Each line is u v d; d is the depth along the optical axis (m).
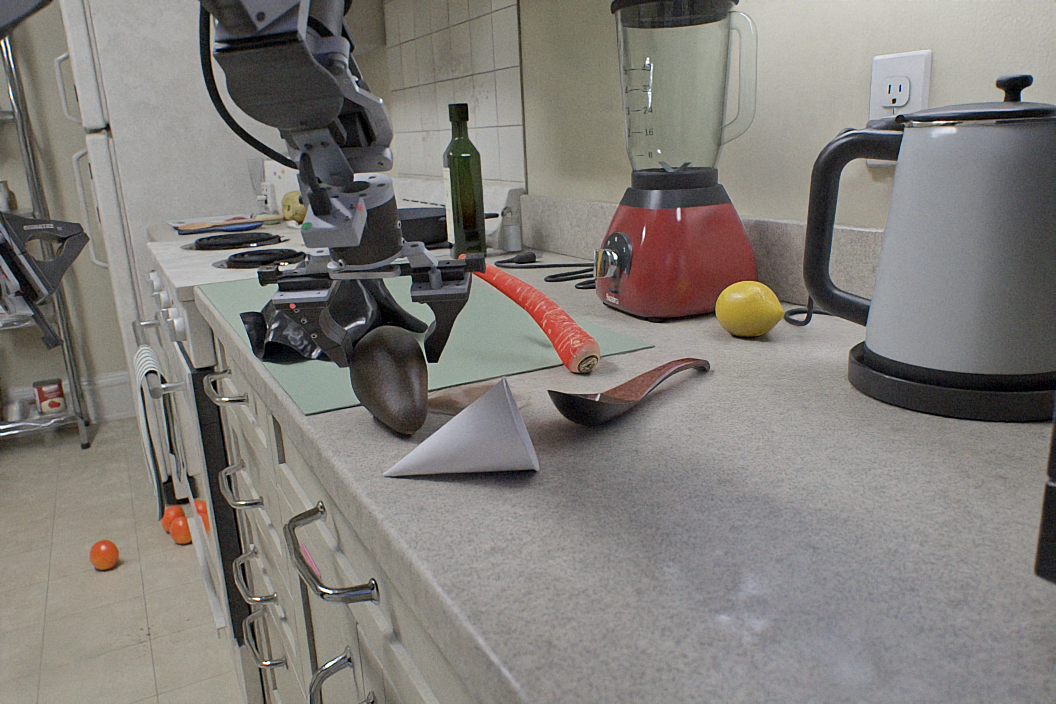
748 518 0.464
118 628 1.998
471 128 1.764
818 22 0.914
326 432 0.634
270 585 1.295
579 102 1.377
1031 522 0.444
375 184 0.590
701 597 0.389
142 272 2.449
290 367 0.813
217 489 1.445
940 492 0.484
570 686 0.331
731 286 0.845
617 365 0.773
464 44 1.723
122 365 3.543
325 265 0.621
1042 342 0.583
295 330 0.839
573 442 0.589
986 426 0.581
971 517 0.452
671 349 0.819
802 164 0.968
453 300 0.623
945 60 0.789
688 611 0.378
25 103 3.180
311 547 0.846
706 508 0.478
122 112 2.336
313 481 0.817
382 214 0.581
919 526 0.445
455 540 0.455
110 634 1.975
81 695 1.758
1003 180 0.568
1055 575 0.357
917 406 0.612
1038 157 0.562
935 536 0.434
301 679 1.094
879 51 0.852
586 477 0.529
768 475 0.518
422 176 2.069
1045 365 0.587
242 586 1.217
